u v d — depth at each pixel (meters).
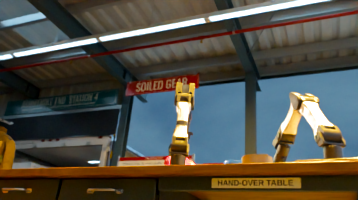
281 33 5.449
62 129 6.689
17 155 7.506
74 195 1.421
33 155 7.716
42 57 6.467
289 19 4.800
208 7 5.026
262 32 5.408
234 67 6.501
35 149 7.229
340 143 1.186
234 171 1.167
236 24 4.973
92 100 6.690
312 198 1.472
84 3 5.039
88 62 6.688
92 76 7.088
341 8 4.544
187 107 1.582
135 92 5.285
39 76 7.416
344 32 5.252
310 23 5.122
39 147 6.767
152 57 6.339
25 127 7.087
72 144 6.486
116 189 1.341
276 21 4.860
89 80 7.026
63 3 5.193
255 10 3.822
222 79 6.516
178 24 4.157
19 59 6.701
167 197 1.362
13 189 1.505
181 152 1.434
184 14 5.158
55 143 6.653
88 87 7.059
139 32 4.367
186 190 1.258
